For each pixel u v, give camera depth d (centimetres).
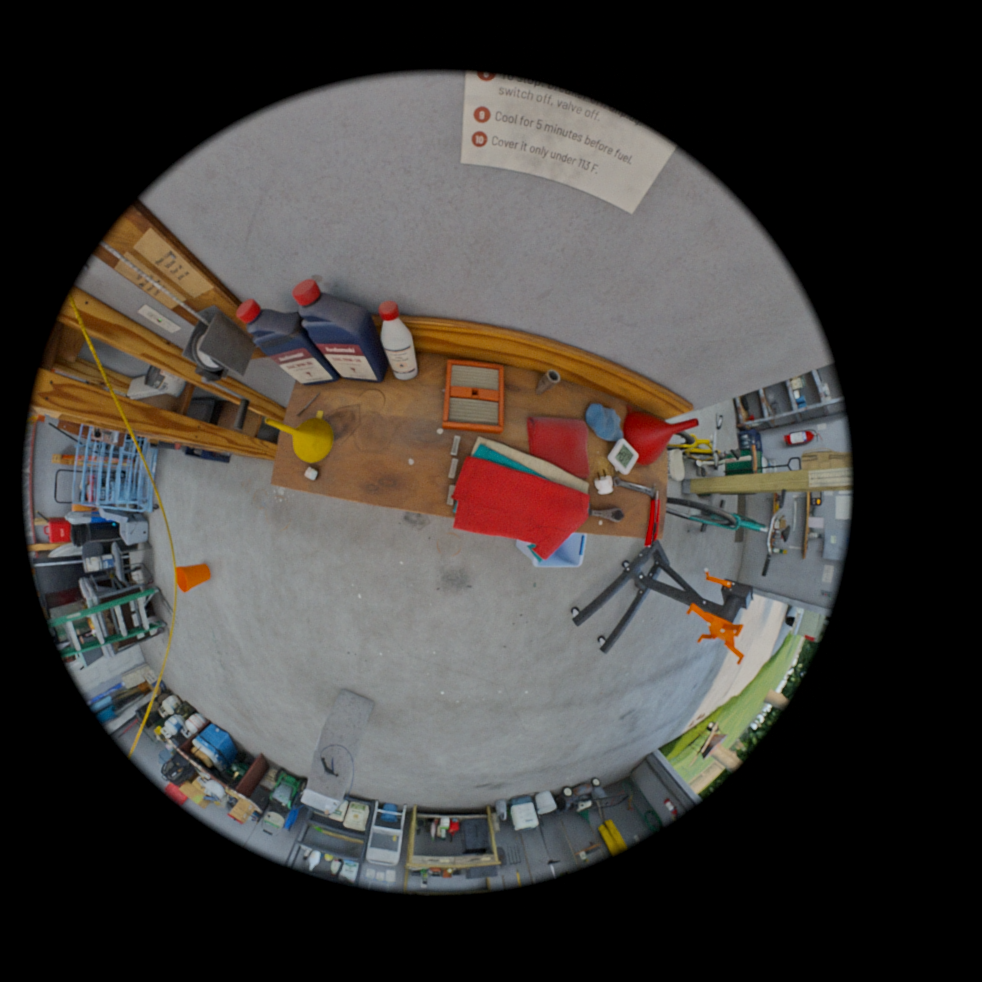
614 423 34.5
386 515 126.7
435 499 37.3
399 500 37.3
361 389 38.7
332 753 63.5
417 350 38.4
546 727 112.4
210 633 120.5
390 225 14.7
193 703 110.3
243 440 66.9
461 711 116.1
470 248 17.3
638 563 107.8
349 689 118.2
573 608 120.2
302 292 17.3
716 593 115.8
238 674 117.6
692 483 113.7
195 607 122.2
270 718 113.7
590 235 11.3
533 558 91.3
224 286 18.4
